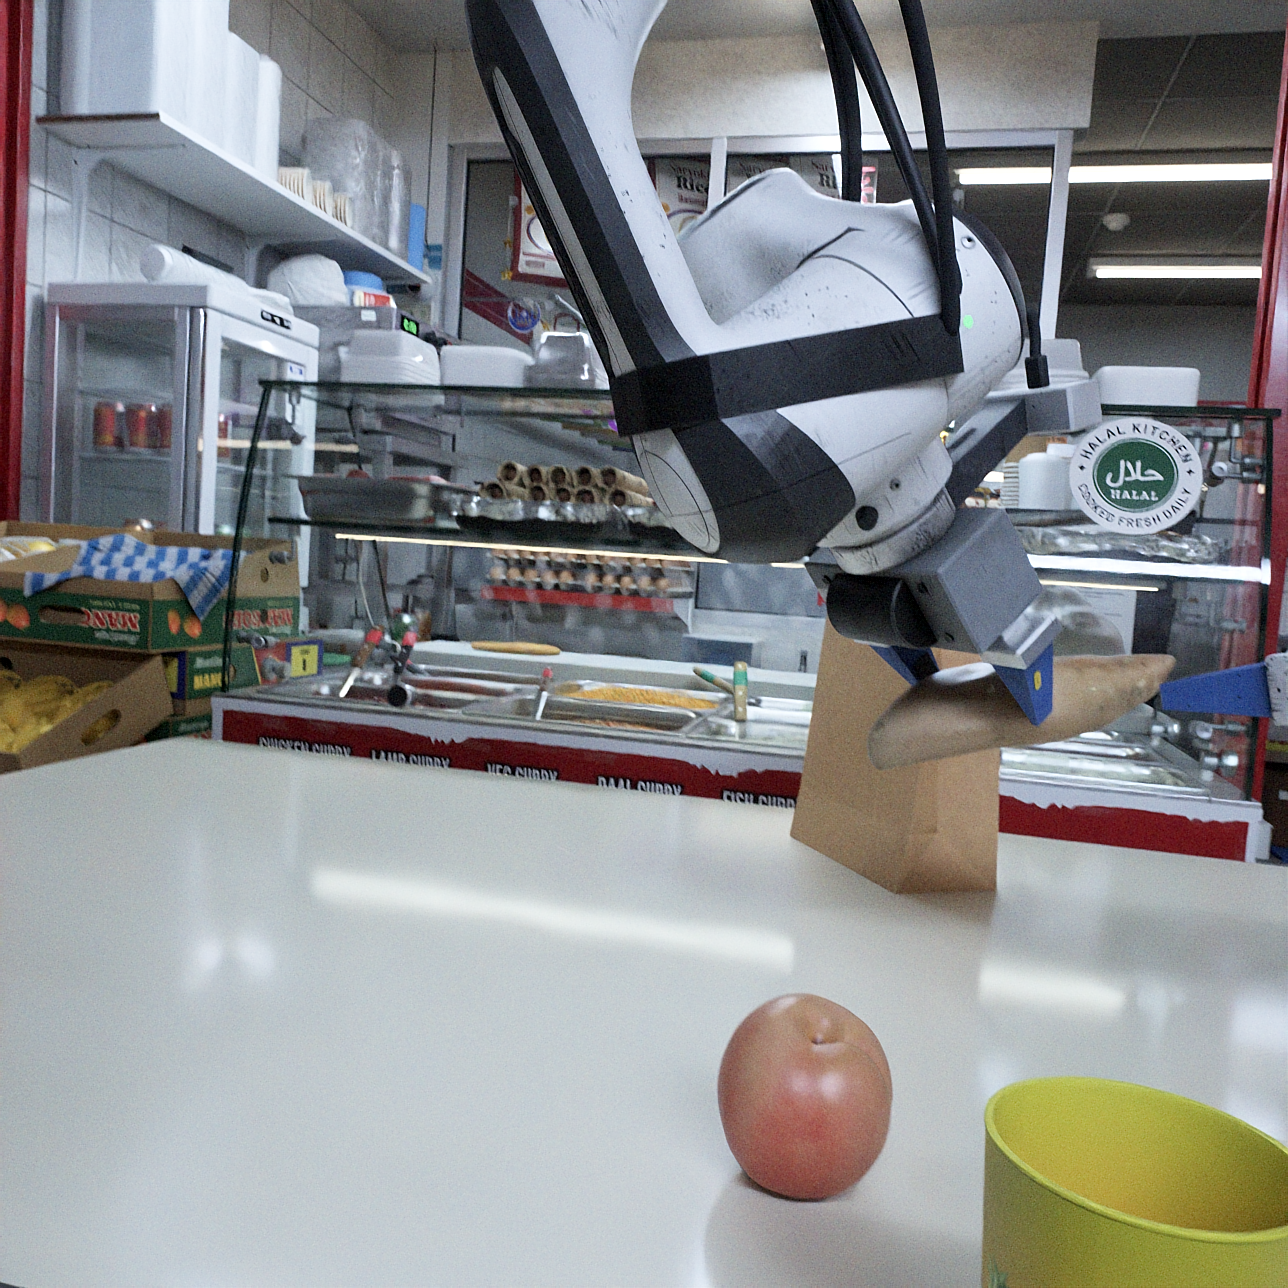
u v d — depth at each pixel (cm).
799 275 47.3
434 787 127.4
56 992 65.1
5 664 182.0
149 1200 45.6
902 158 45.3
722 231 52.1
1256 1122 58.9
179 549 201.9
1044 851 116.2
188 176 260.7
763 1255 44.6
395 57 379.3
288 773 129.7
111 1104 52.9
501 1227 45.3
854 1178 47.5
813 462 44.3
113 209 257.4
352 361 173.0
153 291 229.8
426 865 96.1
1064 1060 65.0
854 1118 46.5
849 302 45.2
